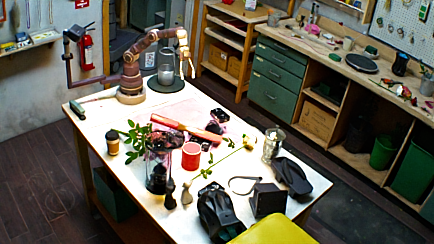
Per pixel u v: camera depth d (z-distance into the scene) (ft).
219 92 12.454
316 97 9.687
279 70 10.225
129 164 4.861
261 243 2.385
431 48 8.220
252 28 10.490
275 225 2.533
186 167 4.886
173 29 5.248
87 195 6.941
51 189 7.746
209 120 5.984
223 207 3.936
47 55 8.704
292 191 4.651
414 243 7.489
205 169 4.987
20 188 7.545
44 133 9.399
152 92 6.500
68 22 8.680
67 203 7.498
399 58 8.407
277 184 4.898
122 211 6.328
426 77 8.085
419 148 7.611
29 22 7.663
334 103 9.473
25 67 8.360
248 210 4.439
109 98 6.166
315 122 10.180
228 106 11.777
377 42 9.548
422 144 8.472
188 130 5.251
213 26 12.752
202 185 4.719
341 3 9.623
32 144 8.928
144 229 6.352
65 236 6.728
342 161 9.717
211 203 3.980
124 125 5.580
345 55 8.840
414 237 7.660
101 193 6.431
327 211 8.317
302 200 4.680
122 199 6.201
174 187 4.154
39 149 8.816
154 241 6.156
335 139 9.988
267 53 10.355
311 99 10.301
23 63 8.257
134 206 6.502
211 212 3.907
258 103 11.316
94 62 9.978
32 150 8.743
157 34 5.380
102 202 6.613
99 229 7.077
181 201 4.432
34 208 7.154
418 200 8.321
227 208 3.936
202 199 4.045
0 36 7.370
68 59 5.174
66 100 9.893
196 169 4.947
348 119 9.980
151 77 6.880
